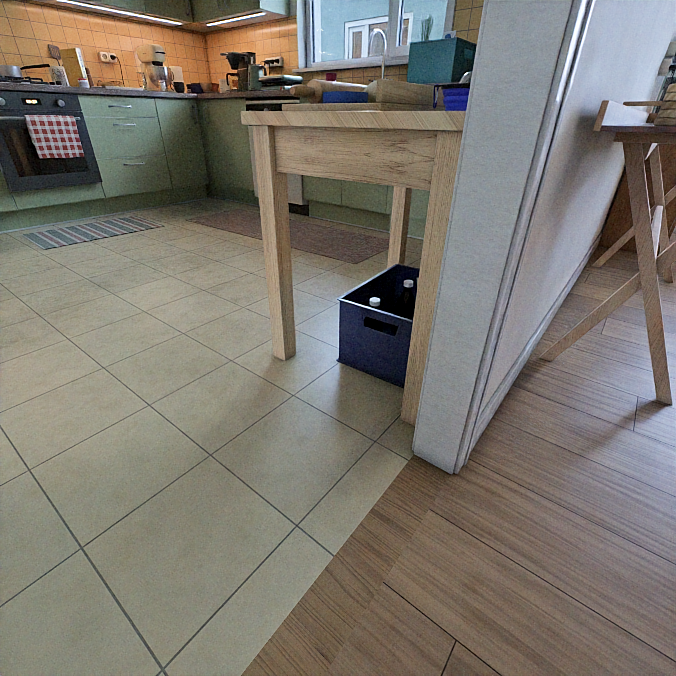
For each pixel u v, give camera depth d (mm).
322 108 872
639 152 941
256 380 1201
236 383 1186
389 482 869
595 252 2398
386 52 2856
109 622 624
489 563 713
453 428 827
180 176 3467
